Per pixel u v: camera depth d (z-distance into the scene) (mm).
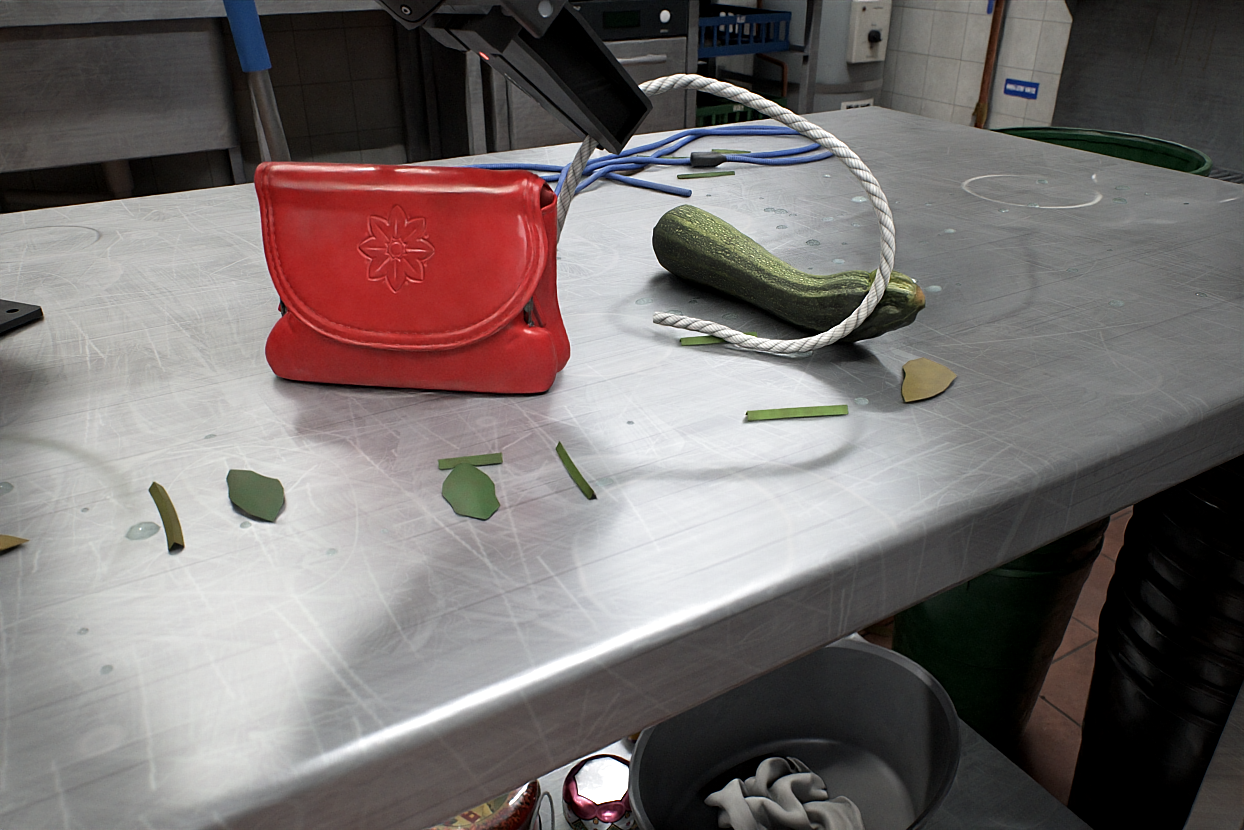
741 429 374
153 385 410
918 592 332
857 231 610
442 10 377
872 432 372
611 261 557
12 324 462
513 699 250
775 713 1052
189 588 286
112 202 674
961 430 373
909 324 425
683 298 503
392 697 246
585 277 532
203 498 330
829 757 1055
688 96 2796
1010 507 341
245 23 1021
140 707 243
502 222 378
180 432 373
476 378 394
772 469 347
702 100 3222
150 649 262
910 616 1241
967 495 332
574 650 262
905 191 698
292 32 2730
